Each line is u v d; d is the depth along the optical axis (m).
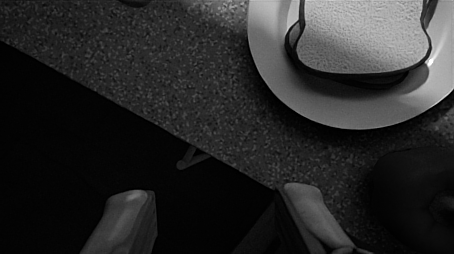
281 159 0.346
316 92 0.332
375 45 0.309
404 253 0.336
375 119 0.326
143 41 0.359
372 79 0.321
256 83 0.350
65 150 1.298
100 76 0.360
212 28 0.354
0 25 0.368
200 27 0.355
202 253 1.255
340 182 0.342
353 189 0.341
